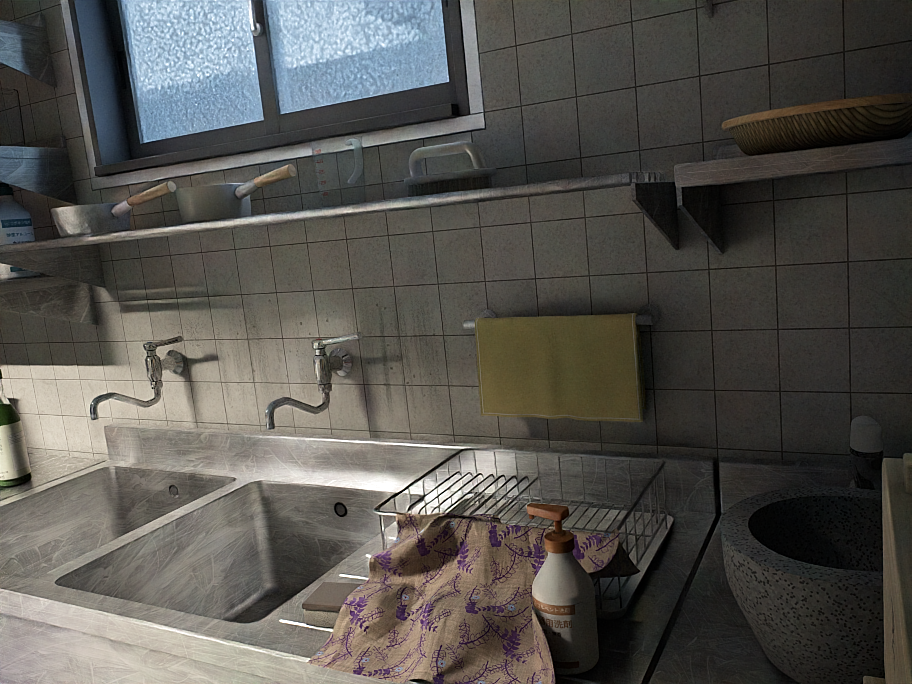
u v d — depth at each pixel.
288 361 1.690
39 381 2.110
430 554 1.070
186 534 1.526
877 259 1.135
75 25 1.795
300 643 1.005
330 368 1.555
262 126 1.710
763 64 1.156
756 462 1.239
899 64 1.078
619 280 1.318
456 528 1.064
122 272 1.879
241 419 1.787
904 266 1.121
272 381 1.722
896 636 0.404
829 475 1.185
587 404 1.306
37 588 1.252
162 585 1.473
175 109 1.829
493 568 1.018
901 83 1.081
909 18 1.063
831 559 0.937
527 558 1.008
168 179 1.752
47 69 1.842
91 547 1.885
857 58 1.100
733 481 1.255
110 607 1.160
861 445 1.064
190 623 1.087
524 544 1.010
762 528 0.923
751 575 0.802
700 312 1.266
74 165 1.886
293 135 1.541
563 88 1.301
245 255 1.690
